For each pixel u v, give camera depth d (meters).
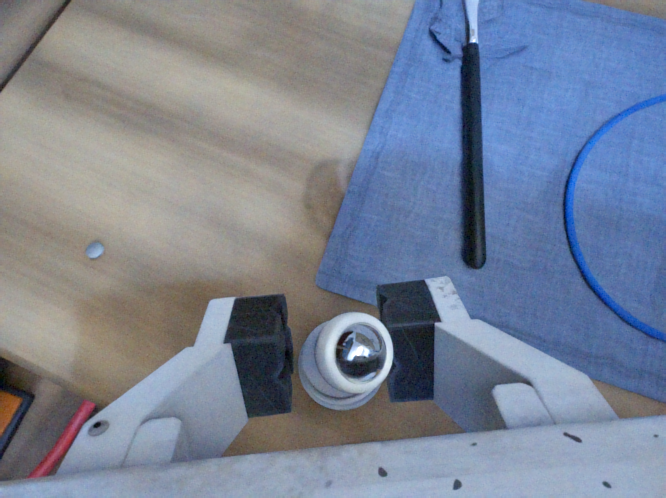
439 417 0.188
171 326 0.201
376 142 0.223
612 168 0.217
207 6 0.249
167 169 0.222
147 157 0.224
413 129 0.224
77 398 0.542
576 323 0.197
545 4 0.244
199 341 0.082
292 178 0.220
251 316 0.088
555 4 0.244
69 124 0.230
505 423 0.060
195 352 0.079
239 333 0.084
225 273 0.207
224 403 0.082
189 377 0.073
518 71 0.233
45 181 0.222
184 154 0.224
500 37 0.233
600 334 0.195
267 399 0.088
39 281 0.208
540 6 0.244
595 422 0.051
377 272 0.204
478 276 0.203
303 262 0.208
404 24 0.244
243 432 0.188
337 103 0.231
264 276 0.206
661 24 0.239
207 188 0.219
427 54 0.237
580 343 0.194
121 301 0.204
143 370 0.196
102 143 0.227
